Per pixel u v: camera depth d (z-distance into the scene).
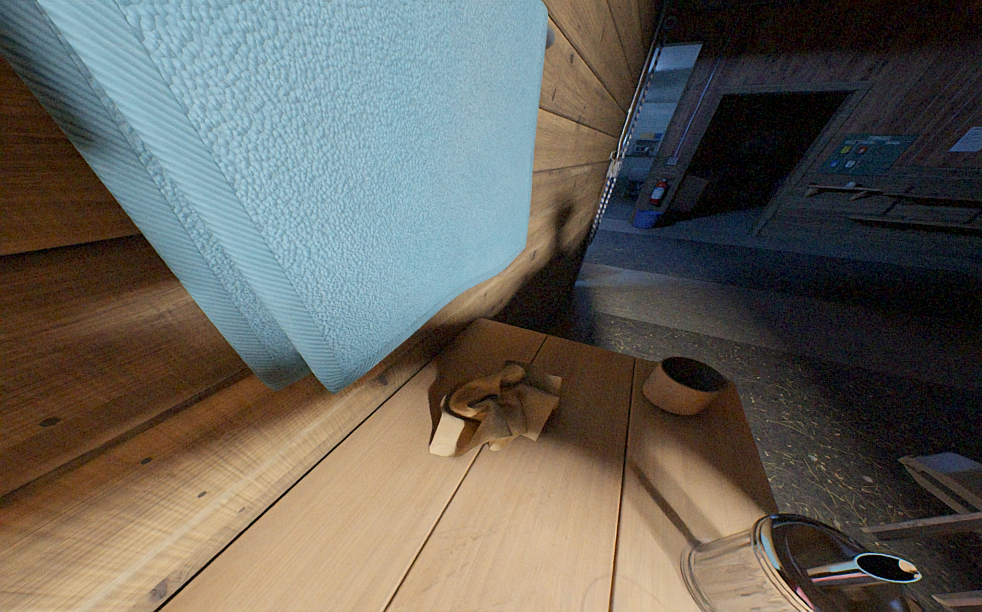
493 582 0.251
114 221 0.140
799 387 1.548
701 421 0.409
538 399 0.384
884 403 1.463
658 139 9.331
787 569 0.180
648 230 4.606
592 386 0.464
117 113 0.094
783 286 2.756
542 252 1.003
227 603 0.235
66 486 0.161
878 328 2.116
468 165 0.214
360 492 0.313
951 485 0.194
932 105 3.137
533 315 1.327
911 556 0.899
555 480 0.330
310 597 0.239
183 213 0.119
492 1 0.183
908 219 3.666
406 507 0.301
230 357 0.213
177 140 0.080
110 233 0.141
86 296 0.142
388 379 0.419
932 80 3.045
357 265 0.150
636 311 2.241
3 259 0.121
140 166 0.103
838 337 1.994
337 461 0.343
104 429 0.166
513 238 0.333
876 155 3.494
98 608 0.197
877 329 2.103
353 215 0.139
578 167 1.012
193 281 0.132
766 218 4.271
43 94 0.082
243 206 0.099
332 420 0.342
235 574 0.251
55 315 0.136
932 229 3.685
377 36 0.124
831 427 1.323
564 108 0.653
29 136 0.114
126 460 0.181
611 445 0.371
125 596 0.210
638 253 3.536
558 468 0.343
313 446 0.329
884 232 3.881
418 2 0.136
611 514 0.301
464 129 0.197
